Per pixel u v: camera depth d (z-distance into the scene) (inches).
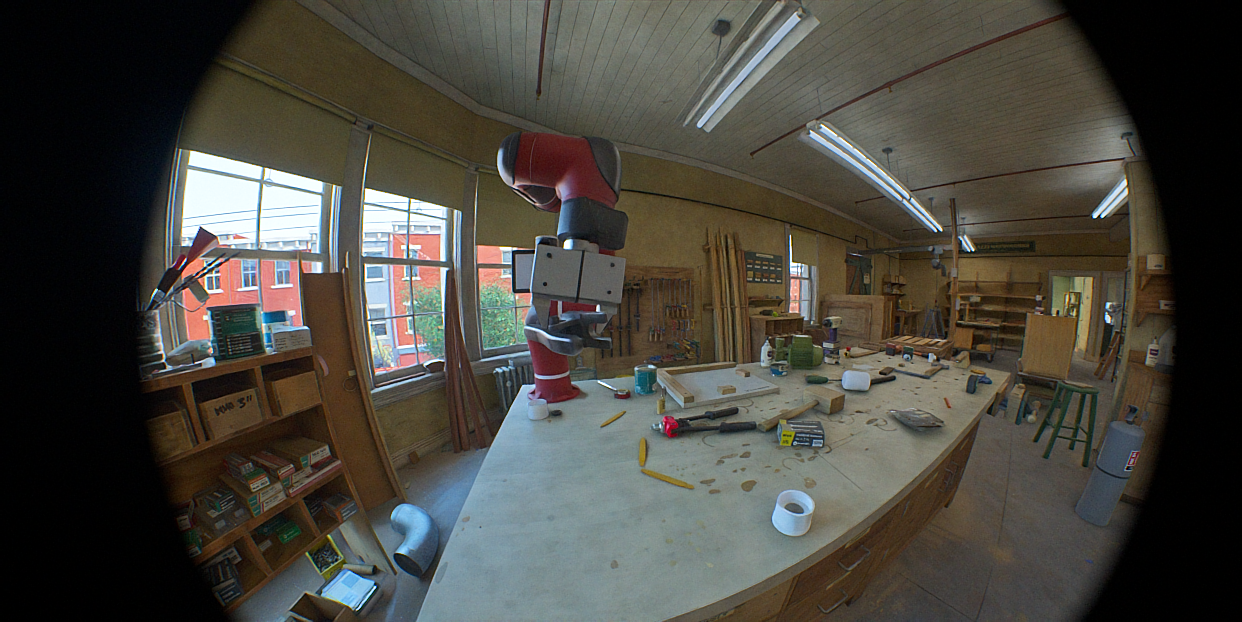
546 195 21.65
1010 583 17.49
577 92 77.81
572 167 13.67
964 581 22.25
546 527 14.58
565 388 37.98
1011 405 24.78
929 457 17.78
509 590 9.75
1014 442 50.15
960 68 40.05
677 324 137.16
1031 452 42.85
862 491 16.01
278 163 24.60
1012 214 119.69
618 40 55.97
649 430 28.65
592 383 44.53
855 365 49.95
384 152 48.44
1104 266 79.82
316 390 21.99
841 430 25.55
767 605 17.49
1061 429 45.28
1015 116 45.01
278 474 15.48
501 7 39.21
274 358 17.20
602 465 22.06
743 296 151.53
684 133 108.52
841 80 62.69
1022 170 70.35
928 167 101.05
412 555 28.96
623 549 13.33
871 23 38.80
